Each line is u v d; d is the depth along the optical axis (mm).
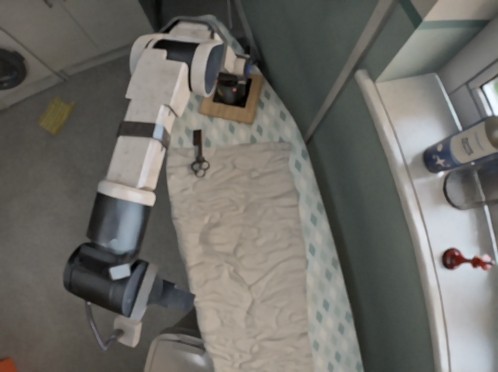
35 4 1069
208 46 267
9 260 1548
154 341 862
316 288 582
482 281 390
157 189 1574
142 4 1386
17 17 1089
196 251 613
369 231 667
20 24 1141
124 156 245
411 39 341
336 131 734
